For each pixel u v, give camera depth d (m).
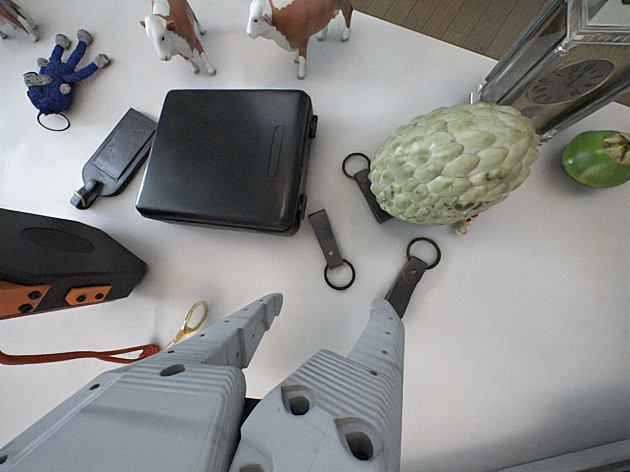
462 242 0.196
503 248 0.191
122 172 0.254
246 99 0.200
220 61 0.278
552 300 0.178
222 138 0.195
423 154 0.128
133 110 0.273
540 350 0.173
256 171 0.184
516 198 0.197
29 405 0.222
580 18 0.116
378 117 0.232
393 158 0.150
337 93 0.245
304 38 0.214
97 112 0.290
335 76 0.250
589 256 0.181
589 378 0.165
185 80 0.280
